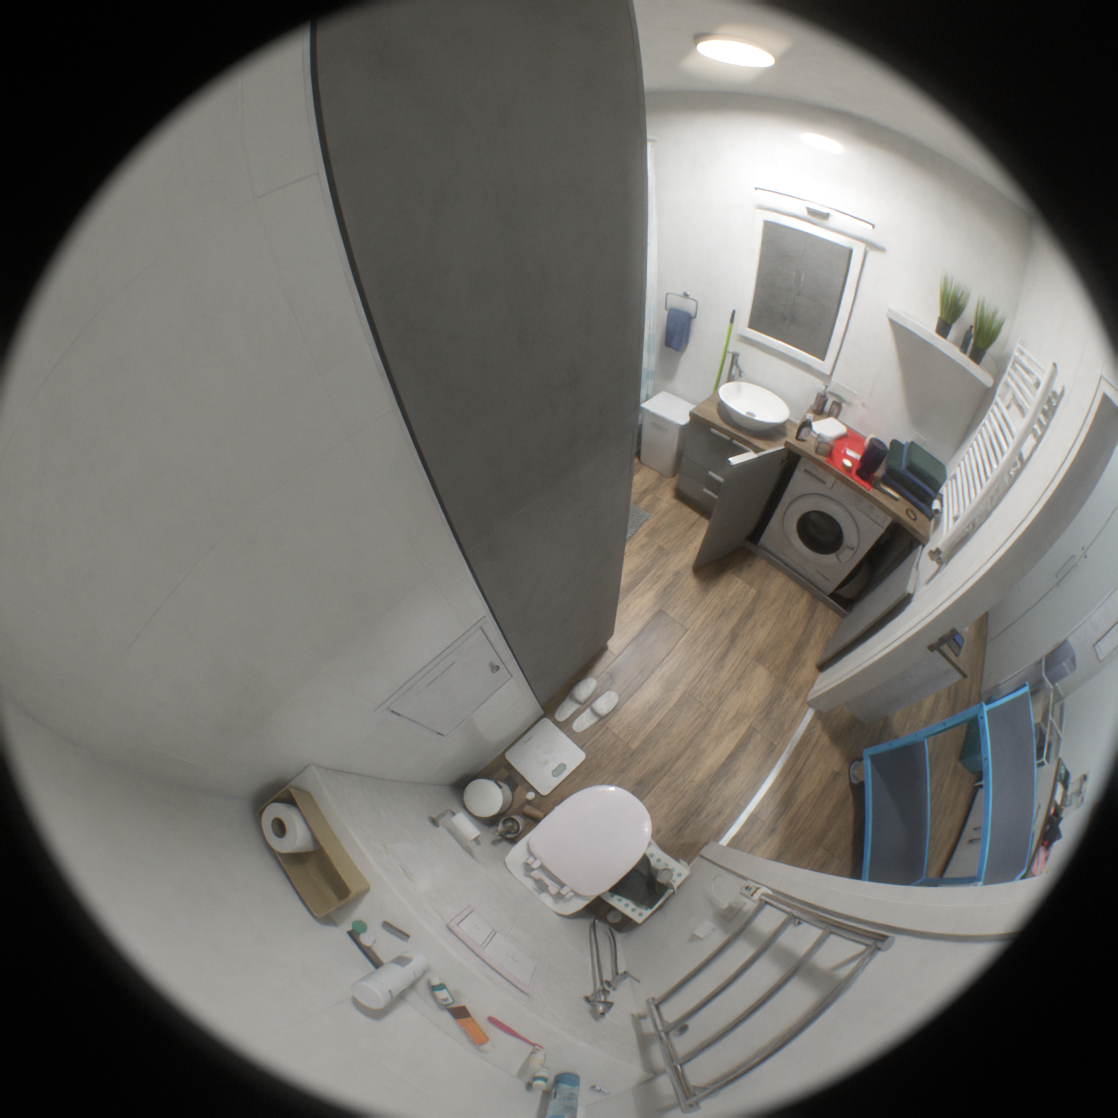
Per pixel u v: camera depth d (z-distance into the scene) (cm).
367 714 69.6
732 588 208.9
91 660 16.5
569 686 183.9
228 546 31.3
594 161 31.9
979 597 61.5
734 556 221.8
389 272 28.8
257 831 45.3
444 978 35.1
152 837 17.8
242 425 26.4
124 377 12.6
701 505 244.3
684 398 240.2
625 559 226.4
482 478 59.3
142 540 21.2
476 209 29.4
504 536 72.9
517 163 27.0
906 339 100.8
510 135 23.2
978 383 77.9
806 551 188.5
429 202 25.4
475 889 73.0
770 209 105.9
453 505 57.9
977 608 63.8
